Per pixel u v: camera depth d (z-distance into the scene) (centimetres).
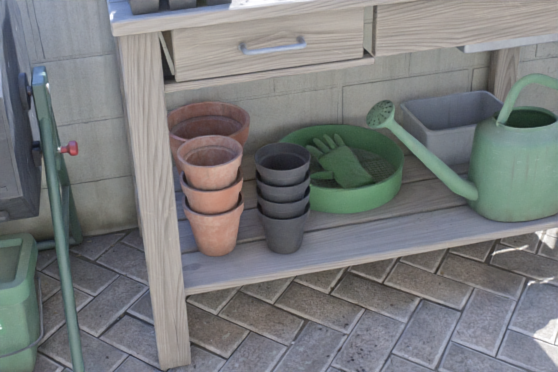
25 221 194.5
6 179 127.7
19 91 143.6
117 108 186.5
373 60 134.7
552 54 208.5
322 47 131.4
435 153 182.9
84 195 195.0
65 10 173.0
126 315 171.6
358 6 126.2
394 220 165.6
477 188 164.0
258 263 154.0
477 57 203.2
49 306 174.9
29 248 154.4
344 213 169.2
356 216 167.8
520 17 137.6
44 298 178.2
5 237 158.6
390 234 160.8
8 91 129.1
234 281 149.6
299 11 124.2
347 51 132.8
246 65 129.7
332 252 156.1
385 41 133.6
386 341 158.7
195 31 124.9
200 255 157.5
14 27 150.2
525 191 158.7
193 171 145.7
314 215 169.1
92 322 169.1
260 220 168.4
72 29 175.3
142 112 128.1
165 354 152.5
